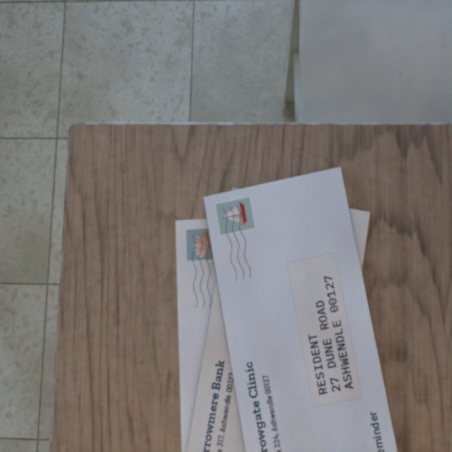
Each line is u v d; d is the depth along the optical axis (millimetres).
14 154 1231
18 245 1206
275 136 418
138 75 1238
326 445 380
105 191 420
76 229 418
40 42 1260
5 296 1194
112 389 402
